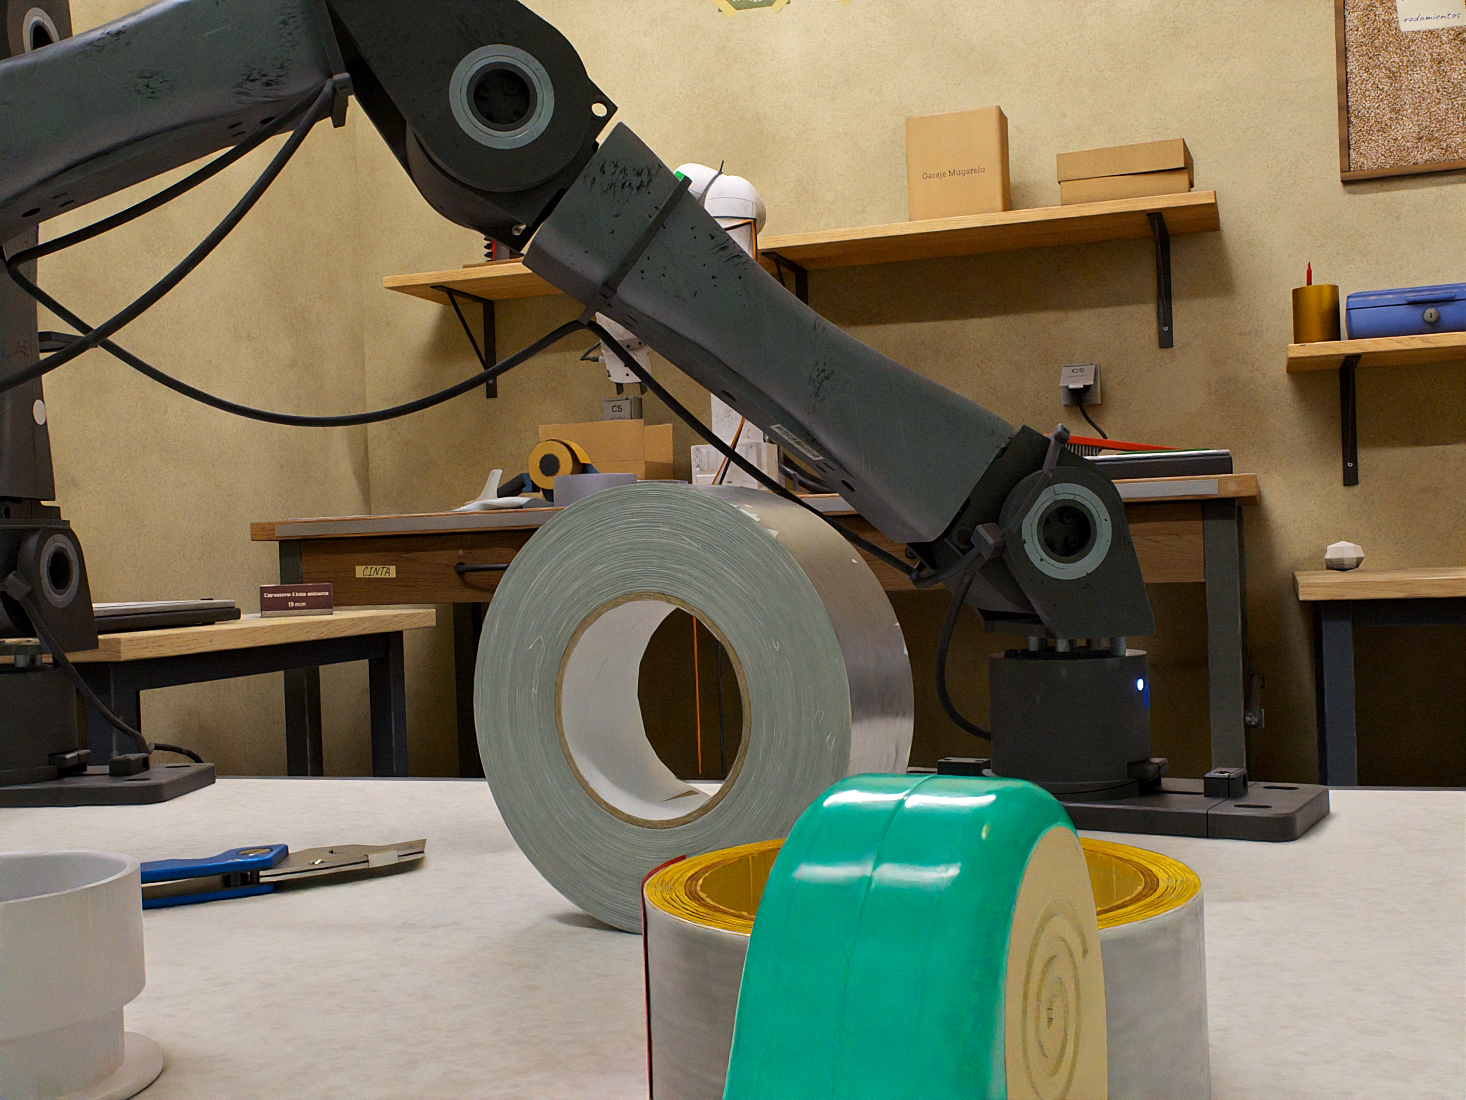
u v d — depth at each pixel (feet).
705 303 1.922
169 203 9.109
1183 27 9.223
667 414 10.310
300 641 6.816
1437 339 8.059
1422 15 8.745
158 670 6.172
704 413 10.227
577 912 1.634
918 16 9.728
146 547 8.825
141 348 8.840
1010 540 1.967
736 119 10.121
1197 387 9.234
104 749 5.902
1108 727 2.022
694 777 10.293
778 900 0.655
